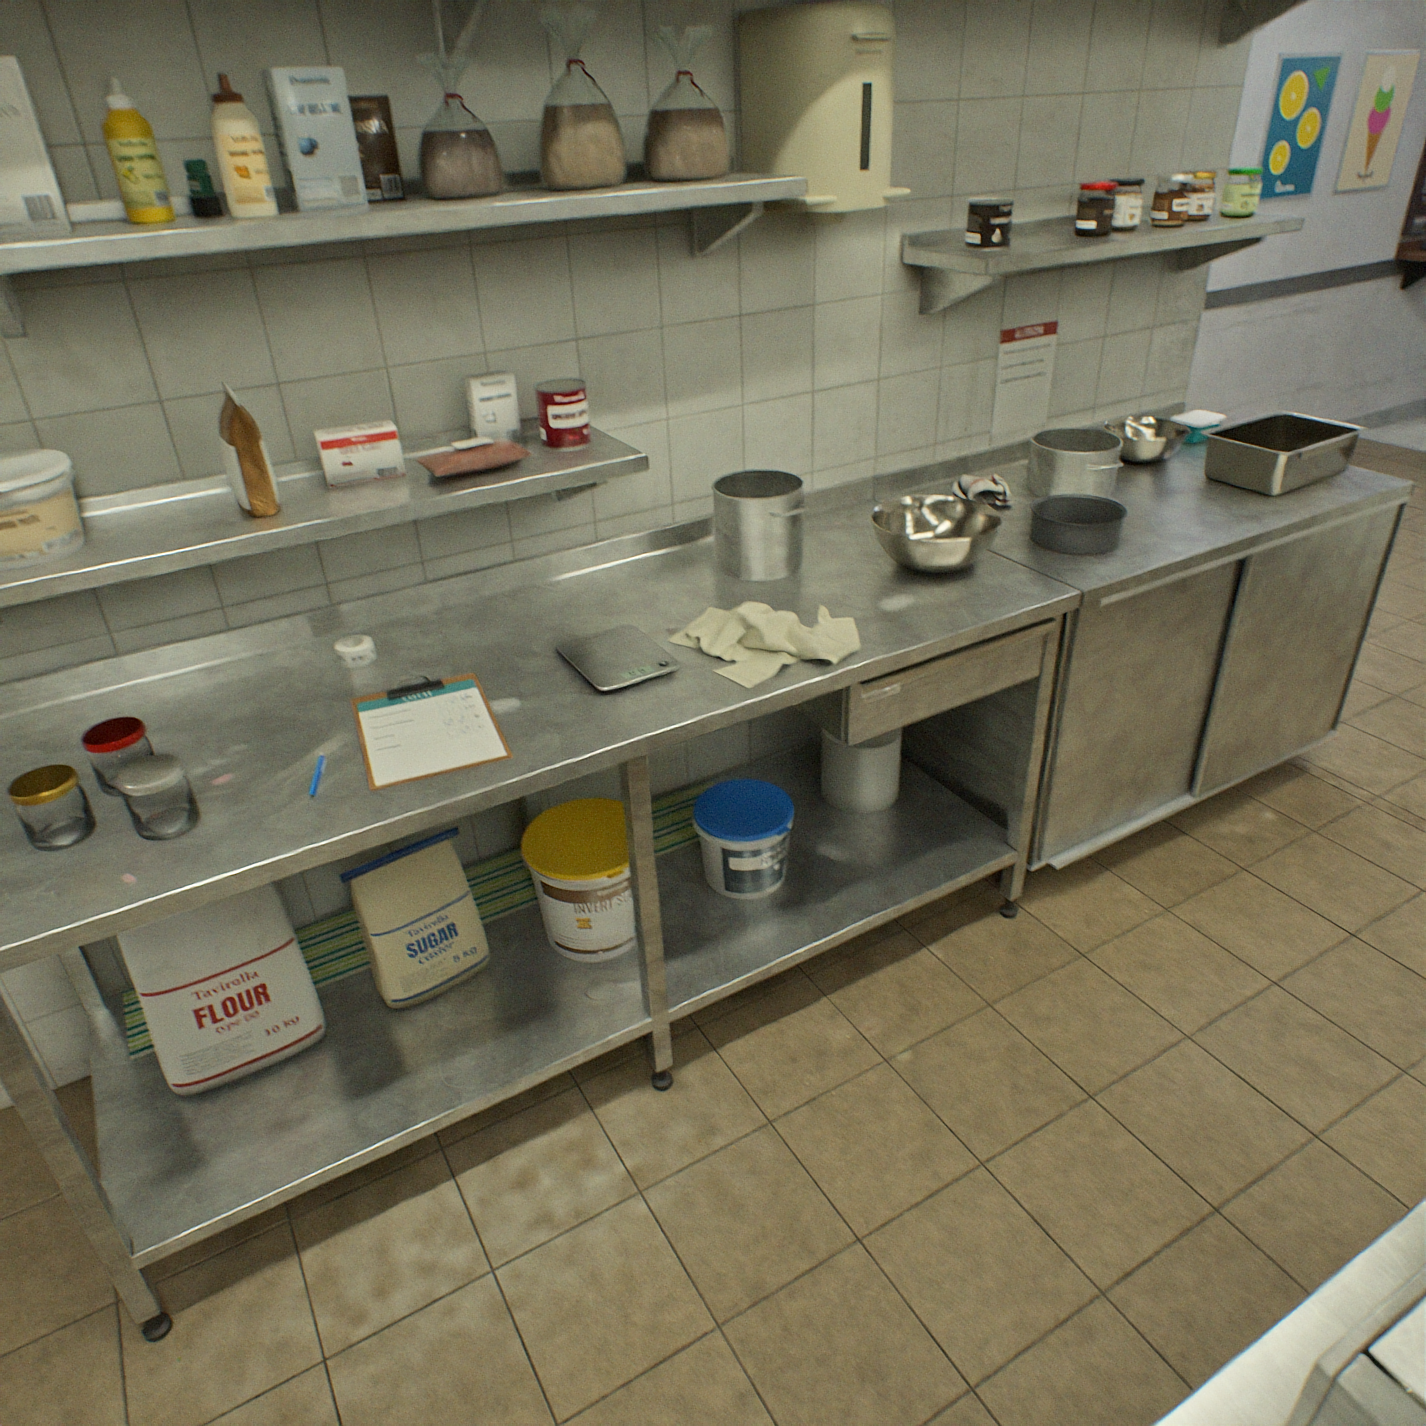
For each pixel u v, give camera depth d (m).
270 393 1.921
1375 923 2.574
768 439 2.516
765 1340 1.768
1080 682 2.378
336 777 1.682
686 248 2.209
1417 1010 2.331
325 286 1.892
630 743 1.747
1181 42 2.643
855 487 2.679
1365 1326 0.719
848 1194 1.996
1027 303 2.747
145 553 1.665
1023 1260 1.871
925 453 2.787
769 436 2.514
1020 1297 1.814
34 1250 1.959
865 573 2.311
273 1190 1.803
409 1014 2.142
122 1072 2.039
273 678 1.986
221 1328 1.820
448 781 1.660
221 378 1.870
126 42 1.610
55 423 1.772
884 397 2.639
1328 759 3.194
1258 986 2.411
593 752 1.719
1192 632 2.524
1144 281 2.930
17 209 1.482
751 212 2.001
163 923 1.836
